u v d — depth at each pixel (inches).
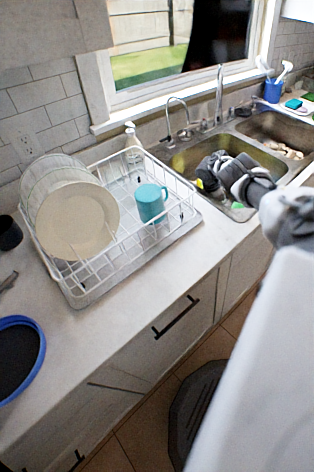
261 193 16.43
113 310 21.15
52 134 28.24
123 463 34.53
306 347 4.53
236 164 21.91
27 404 15.25
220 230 29.02
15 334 18.32
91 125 31.89
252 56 53.67
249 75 51.40
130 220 28.98
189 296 25.45
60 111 27.57
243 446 3.35
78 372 17.07
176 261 25.60
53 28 13.68
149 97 39.29
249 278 50.50
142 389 34.94
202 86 44.47
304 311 5.10
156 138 41.79
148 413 39.72
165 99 39.22
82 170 23.36
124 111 35.46
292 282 5.61
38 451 18.76
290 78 66.37
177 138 42.90
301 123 51.25
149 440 36.89
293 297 5.33
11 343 17.75
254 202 17.12
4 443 13.68
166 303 22.19
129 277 23.77
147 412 39.81
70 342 18.61
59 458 23.72
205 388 36.34
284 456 3.28
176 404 35.23
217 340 50.87
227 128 46.57
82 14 14.44
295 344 4.58
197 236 28.17
